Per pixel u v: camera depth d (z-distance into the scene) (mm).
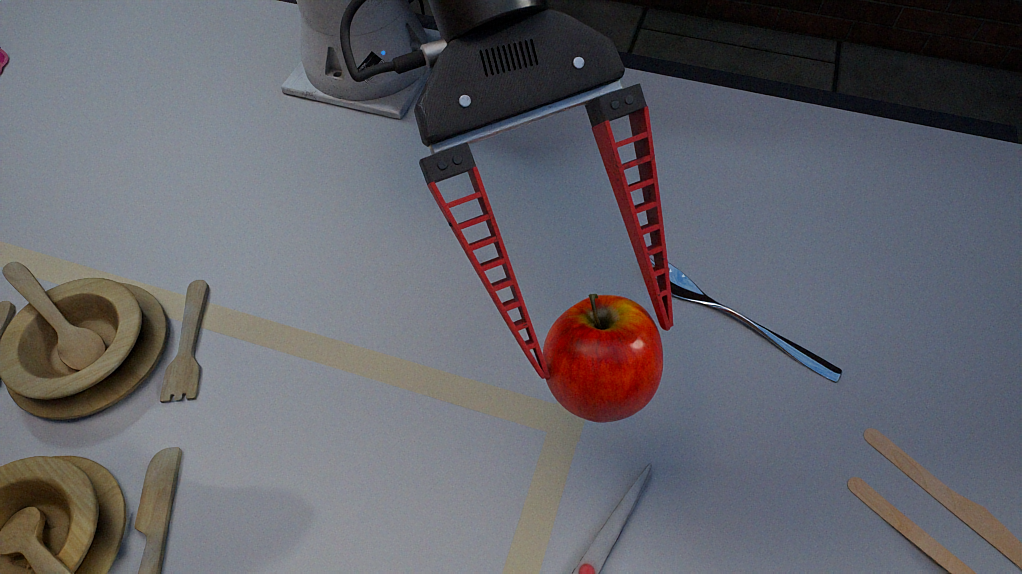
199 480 505
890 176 665
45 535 470
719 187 661
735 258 612
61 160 701
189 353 560
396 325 579
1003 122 1752
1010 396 531
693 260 612
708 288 594
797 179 665
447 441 519
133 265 621
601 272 606
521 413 530
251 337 575
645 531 478
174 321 586
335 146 705
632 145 697
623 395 328
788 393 536
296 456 514
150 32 823
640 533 477
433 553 472
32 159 703
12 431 531
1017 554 463
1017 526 475
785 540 473
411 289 600
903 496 488
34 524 463
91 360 545
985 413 523
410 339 571
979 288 589
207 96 754
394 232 637
